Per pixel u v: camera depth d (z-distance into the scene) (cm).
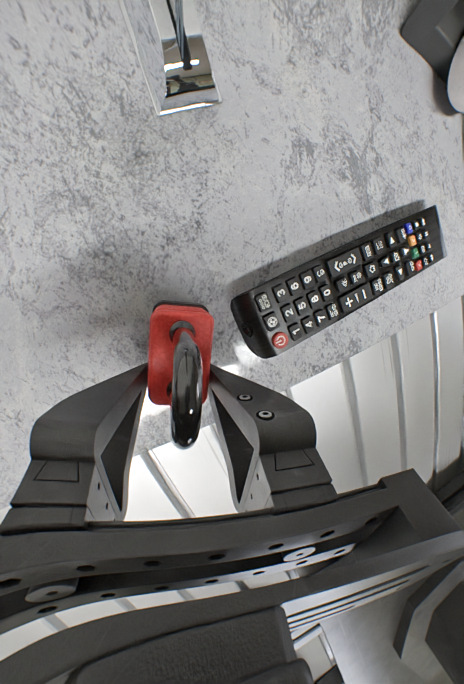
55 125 11.5
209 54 12.6
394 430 23.7
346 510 6.0
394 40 15.2
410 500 6.2
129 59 11.7
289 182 15.7
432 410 24.9
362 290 16.2
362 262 16.1
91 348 14.9
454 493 28.3
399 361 22.0
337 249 15.5
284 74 13.9
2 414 14.1
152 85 11.9
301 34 13.6
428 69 16.3
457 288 21.9
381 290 16.6
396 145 17.0
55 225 12.8
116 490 8.7
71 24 10.9
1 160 11.3
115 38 11.4
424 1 13.7
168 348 11.1
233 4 12.4
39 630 18.6
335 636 23.2
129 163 13.1
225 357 17.3
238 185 15.0
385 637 26.4
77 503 5.1
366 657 26.2
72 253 13.5
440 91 16.9
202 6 12.0
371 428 22.6
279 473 6.7
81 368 15.0
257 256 16.3
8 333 13.3
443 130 17.8
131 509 18.2
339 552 7.5
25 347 13.8
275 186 15.6
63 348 14.5
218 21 12.3
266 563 6.5
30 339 13.8
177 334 9.0
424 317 21.6
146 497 18.3
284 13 13.1
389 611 25.2
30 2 10.5
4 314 13.0
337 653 24.2
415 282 20.2
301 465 7.0
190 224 14.9
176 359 6.9
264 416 7.6
